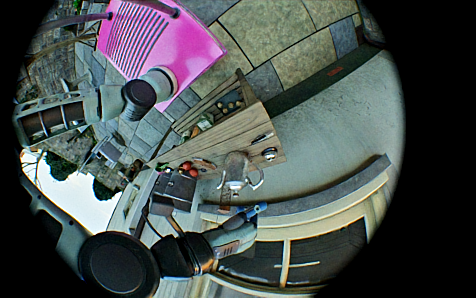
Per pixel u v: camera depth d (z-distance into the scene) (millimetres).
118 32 284
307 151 439
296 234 253
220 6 519
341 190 157
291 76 777
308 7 268
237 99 944
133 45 340
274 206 364
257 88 964
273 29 554
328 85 482
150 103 312
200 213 666
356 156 166
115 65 419
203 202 739
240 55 792
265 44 666
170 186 642
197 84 1073
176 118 1489
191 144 506
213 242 78
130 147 2840
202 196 796
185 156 614
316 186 291
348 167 188
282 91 909
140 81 297
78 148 2716
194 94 1165
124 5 185
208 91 1107
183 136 1335
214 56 353
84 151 3445
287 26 489
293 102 729
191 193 656
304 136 505
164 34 309
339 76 395
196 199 812
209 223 596
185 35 309
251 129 367
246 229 94
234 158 431
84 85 1353
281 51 664
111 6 165
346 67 330
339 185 177
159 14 247
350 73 291
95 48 770
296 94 746
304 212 243
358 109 213
